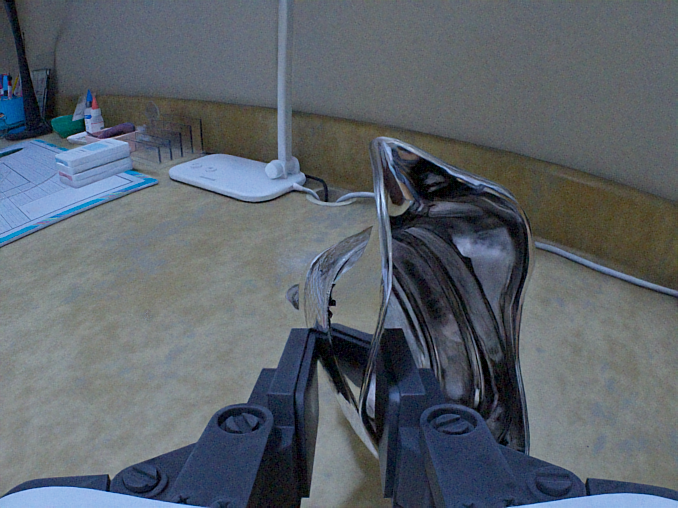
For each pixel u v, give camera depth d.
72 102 0.898
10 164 0.605
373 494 0.167
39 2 0.870
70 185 0.484
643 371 0.232
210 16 0.550
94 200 0.442
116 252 0.348
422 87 0.425
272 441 0.069
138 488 0.054
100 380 0.215
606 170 0.346
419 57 0.411
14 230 0.368
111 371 0.222
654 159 0.312
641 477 0.163
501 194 0.076
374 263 0.076
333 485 0.171
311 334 0.110
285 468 0.071
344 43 0.453
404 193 0.088
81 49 0.816
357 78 0.465
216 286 0.309
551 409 0.210
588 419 0.201
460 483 0.052
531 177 0.378
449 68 0.398
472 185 0.077
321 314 0.103
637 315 0.290
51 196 0.456
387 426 0.079
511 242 0.090
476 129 0.411
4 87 0.876
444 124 0.429
